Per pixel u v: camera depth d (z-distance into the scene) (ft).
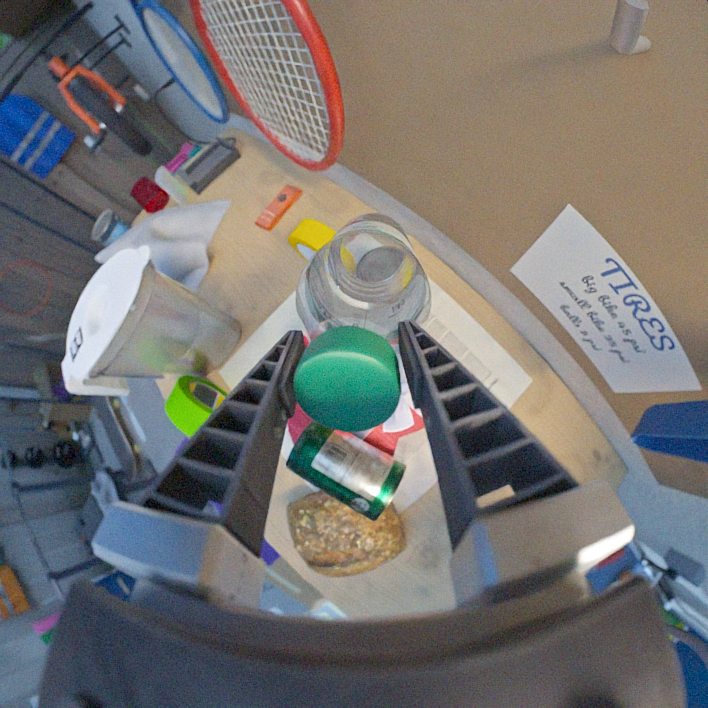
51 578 1.612
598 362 0.770
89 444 5.123
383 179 1.071
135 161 3.751
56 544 2.891
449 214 0.933
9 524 2.065
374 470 0.833
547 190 0.501
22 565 1.760
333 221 1.553
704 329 0.291
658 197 0.255
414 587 1.162
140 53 1.350
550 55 0.214
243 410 0.204
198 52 0.702
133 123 3.077
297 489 1.356
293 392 0.256
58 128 1.850
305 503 1.182
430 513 1.225
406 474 1.276
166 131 3.750
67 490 4.150
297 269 1.541
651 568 1.055
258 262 1.598
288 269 1.552
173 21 0.489
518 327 1.276
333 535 1.023
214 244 1.693
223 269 1.641
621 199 0.339
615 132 0.243
